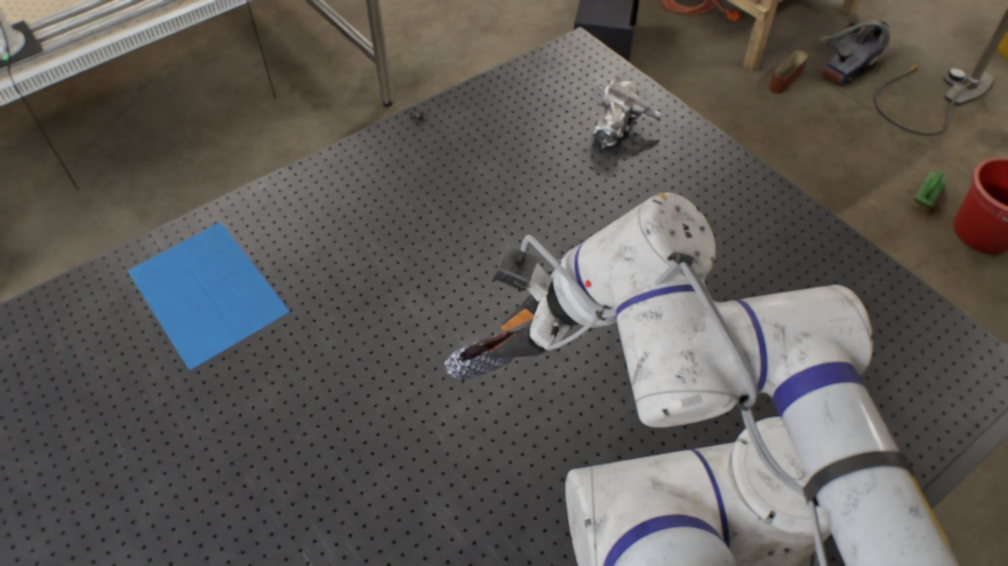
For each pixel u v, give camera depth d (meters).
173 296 1.535
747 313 0.796
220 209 1.674
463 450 1.322
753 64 3.036
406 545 1.226
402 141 1.789
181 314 1.508
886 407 1.350
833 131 2.847
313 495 1.279
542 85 1.898
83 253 2.576
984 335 1.439
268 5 3.423
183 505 1.273
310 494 1.281
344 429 1.351
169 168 2.811
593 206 1.653
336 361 1.435
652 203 0.817
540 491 1.275
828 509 0.711
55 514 1.267
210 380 1.417
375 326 1.480
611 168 1.720
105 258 1.599
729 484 0.982
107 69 3.178
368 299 1.519
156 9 2.181
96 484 1.302
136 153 2.865
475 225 1.628
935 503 1.246
